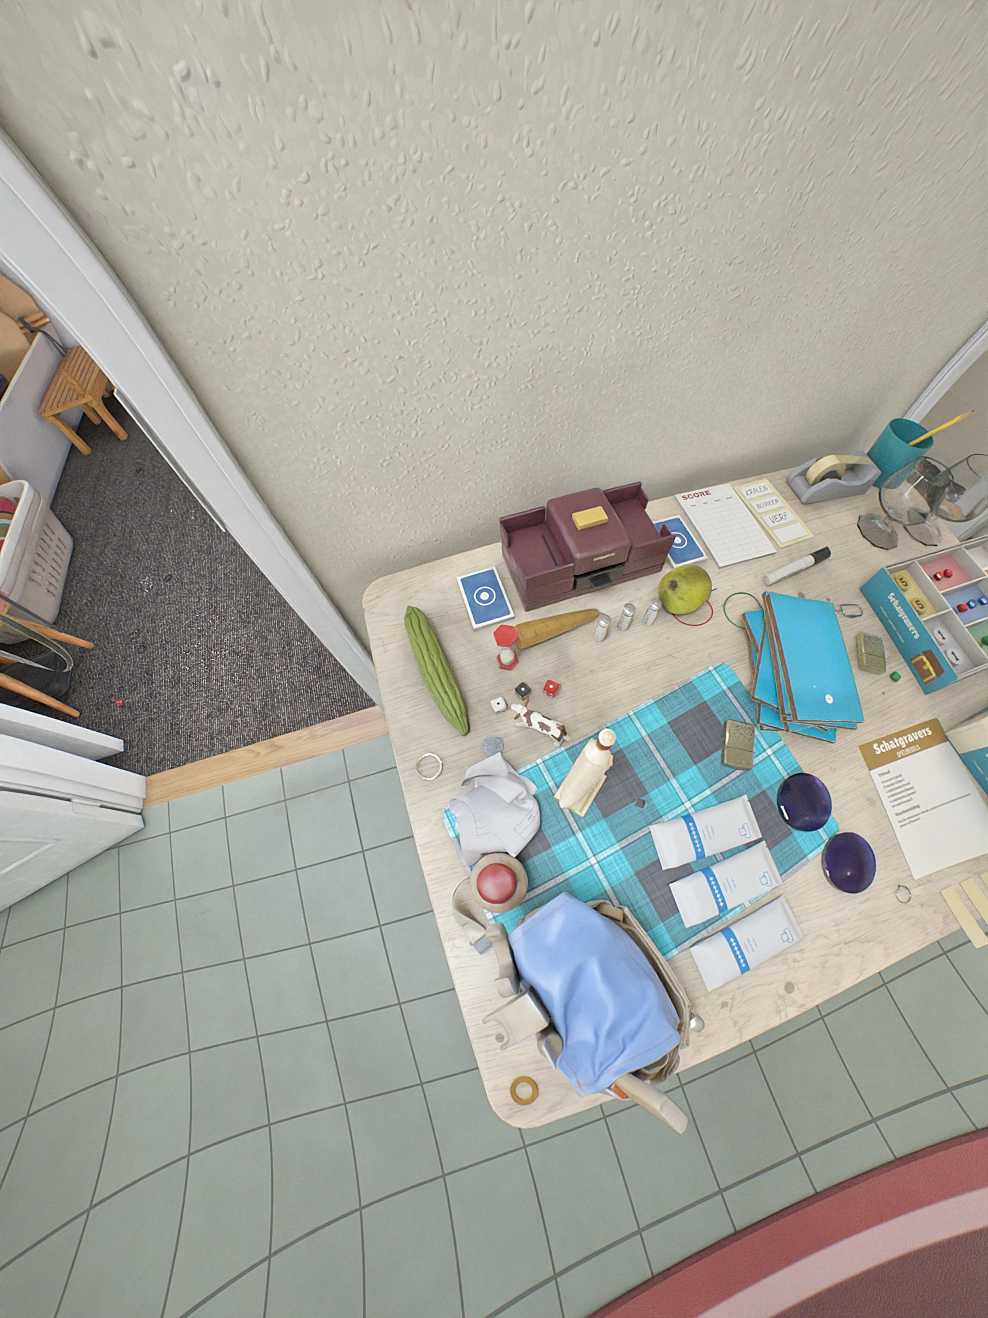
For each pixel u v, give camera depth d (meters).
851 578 0.618
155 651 1.501
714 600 0.614
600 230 0.350
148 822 1.235
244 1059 0.955
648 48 0.260
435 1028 0.983
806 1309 0.748
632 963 0.354
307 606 0.685
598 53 0.255
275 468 0.475
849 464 0.680
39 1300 0.827
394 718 0.567
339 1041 0.973
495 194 0.306
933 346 0.575
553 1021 0.331
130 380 0.328
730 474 0.735
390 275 0.342
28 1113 0.931
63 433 1.955
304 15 0.218
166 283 0.288
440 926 0.460
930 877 0.435
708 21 0.262
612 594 0.627
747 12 0.265
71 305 0.272
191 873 1.167
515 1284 0.770
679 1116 0.262
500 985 0.320
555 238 0.349
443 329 0.401
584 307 0.417
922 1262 0.768
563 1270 0.773
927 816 0.464
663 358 0.496
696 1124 0.852
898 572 0.578
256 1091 0.923
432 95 0.248
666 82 0.274
